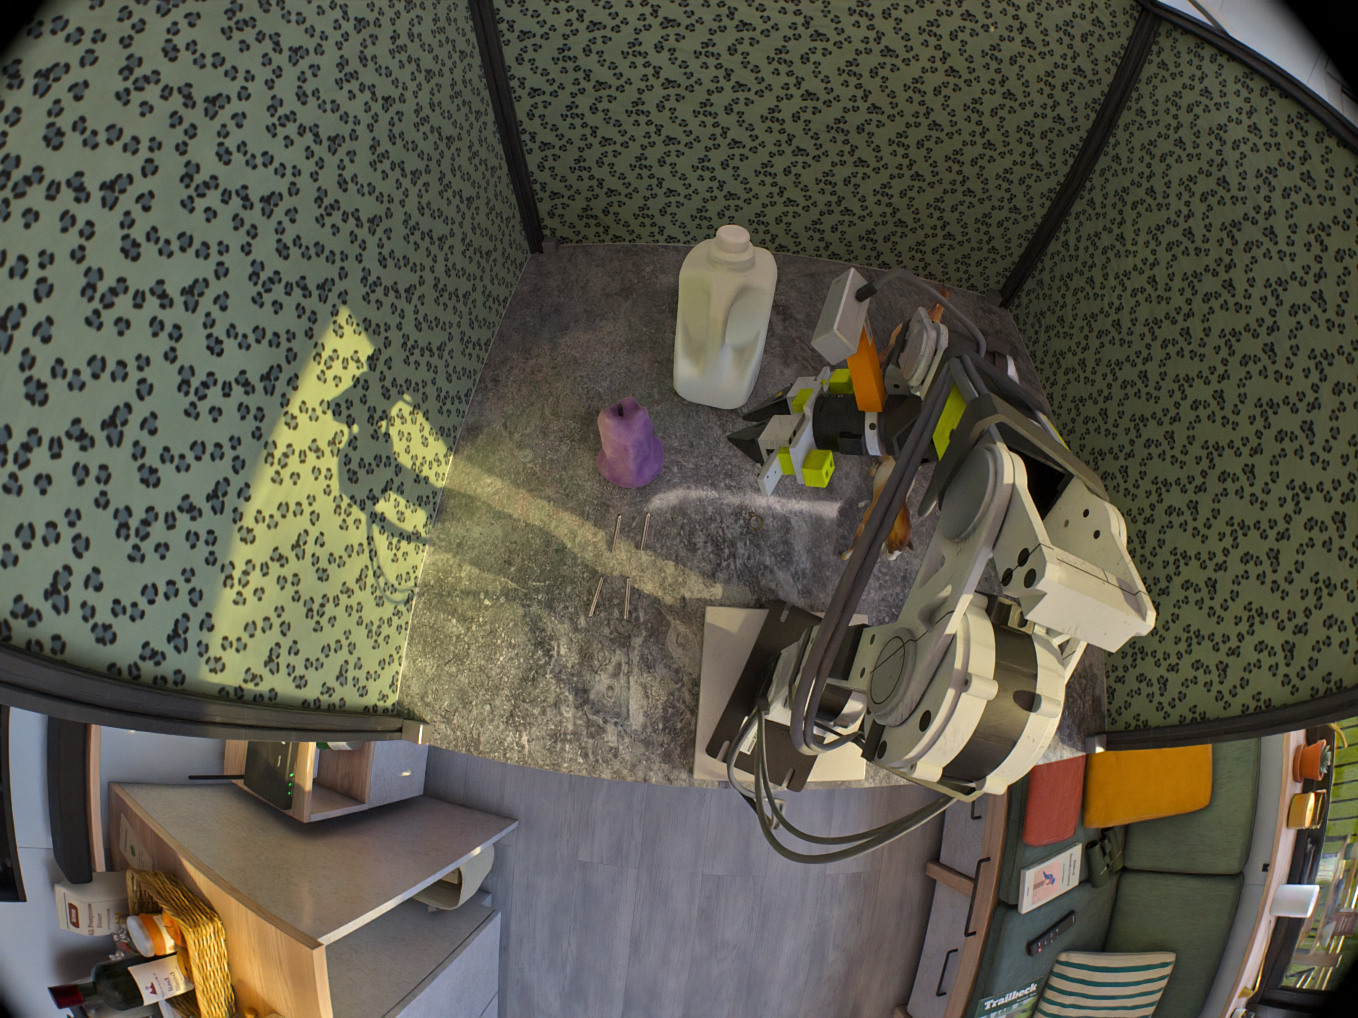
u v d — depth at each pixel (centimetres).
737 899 105.9
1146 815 53.9
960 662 14.8
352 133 29.6
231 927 28.1
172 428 20.6
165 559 20.8
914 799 114.3
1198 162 19.7
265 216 23.9
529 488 65.7
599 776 51.3
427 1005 50.6
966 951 69.8
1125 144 32.5
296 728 32.5
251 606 30.1
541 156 67.1
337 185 31.0
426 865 68.2
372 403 46.4
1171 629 39.0
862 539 19.2
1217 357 29.0
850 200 70.3
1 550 6.5
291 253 28.5
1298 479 17.4
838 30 39.6
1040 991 50.0
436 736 52.8
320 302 34.4
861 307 30.7
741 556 61.4
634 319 77.9
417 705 54.2
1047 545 11.7
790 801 116.8
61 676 9.6
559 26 42.7
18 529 7.9
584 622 58.5
